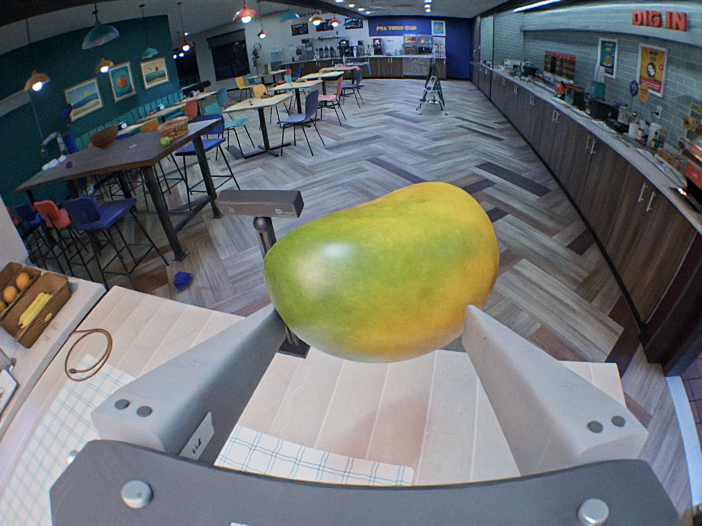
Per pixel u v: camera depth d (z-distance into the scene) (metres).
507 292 1.932
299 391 0.536
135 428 0.060
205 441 0.079
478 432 0.446
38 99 3.023
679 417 0.997
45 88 3.084
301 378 0.556
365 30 9.616
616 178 1.828
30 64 2.589
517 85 4.334
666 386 1.172
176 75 6.259
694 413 0.967
